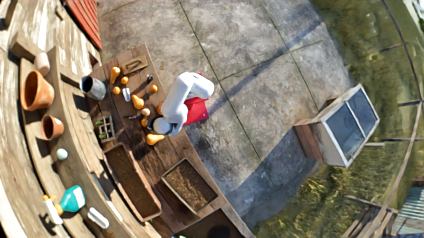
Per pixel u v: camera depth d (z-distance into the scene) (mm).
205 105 2016
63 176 324
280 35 2611
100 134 812
